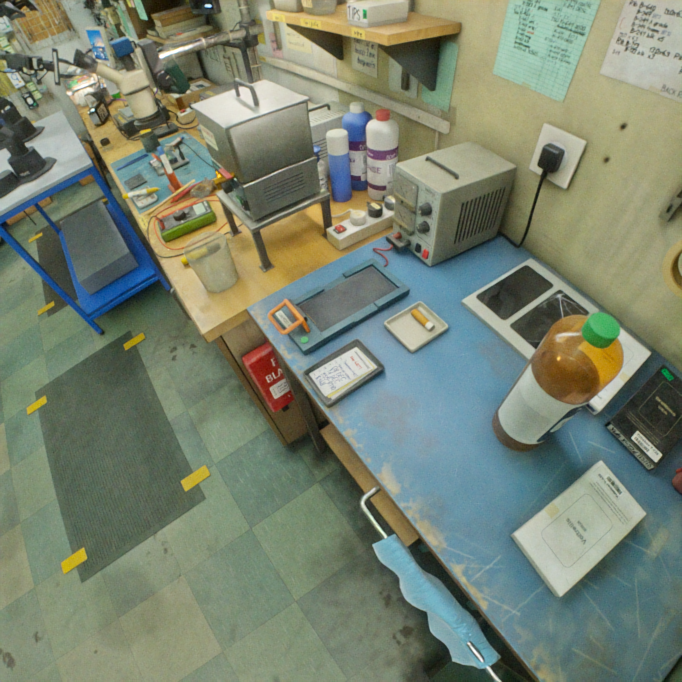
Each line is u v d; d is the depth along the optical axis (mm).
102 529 1223
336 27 505
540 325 576
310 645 1039
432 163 560
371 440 507
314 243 773
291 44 854
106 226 1747
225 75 1298
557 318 583
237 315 688
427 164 559
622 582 397
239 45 968
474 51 505
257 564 1163
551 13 383
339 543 1189
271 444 1368
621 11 325
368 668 1001
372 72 707
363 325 604
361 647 1032
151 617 1081
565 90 437
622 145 424
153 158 1063
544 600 397
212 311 692
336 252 755
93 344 1664
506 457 486
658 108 361
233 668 1008
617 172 453
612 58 365
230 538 1206
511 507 453
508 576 413
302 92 964
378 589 1113
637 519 417
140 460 1351
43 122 1471
